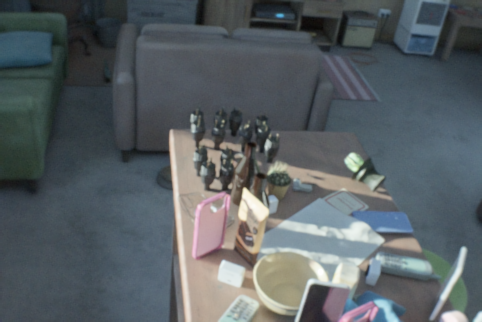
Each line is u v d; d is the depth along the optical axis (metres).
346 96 4.161
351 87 4.311
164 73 2.713
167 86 2.768
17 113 2.387
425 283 1.150
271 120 3.015
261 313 1.027
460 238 2.911
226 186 1.320
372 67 4.739
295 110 3.004
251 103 2.927
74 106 3.516
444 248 2.824
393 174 3.353
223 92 2.851
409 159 3.529
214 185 1.341
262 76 2.827
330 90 2.963
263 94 2.899
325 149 1.551
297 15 4.639
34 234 2.500
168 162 3.137
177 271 1.735
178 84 2.772
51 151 3.069
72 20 3.867
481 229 3.003
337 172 1.462
